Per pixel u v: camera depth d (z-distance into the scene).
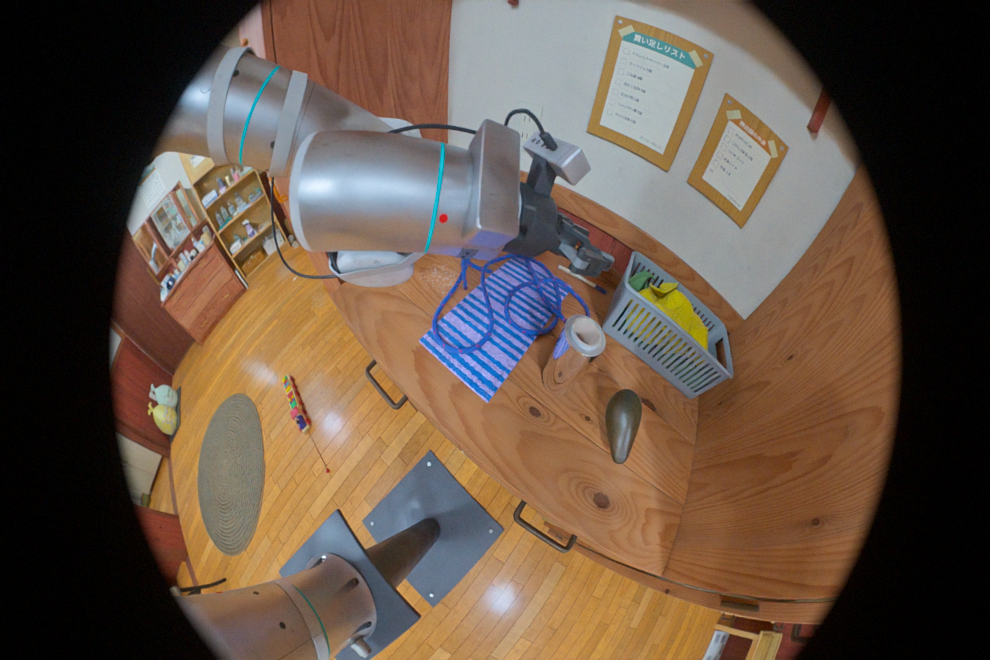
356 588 0.178
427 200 0.130
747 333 0.291
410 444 1.016
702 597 0.122
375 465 0.926
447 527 0.834
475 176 0.133
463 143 0.504
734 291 0.314
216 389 0.787
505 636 0.581
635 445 0.329
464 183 0.137
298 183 0.077
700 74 0.109
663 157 0.268
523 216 0.182
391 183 0.112
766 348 0.222
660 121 0.222
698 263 0.351
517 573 0.764
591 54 0.196
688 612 0.549
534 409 0.345
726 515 0.173
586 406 0.357
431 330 0.390
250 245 1.321
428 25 0.193
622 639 0.539
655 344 0.390
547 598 0.701
